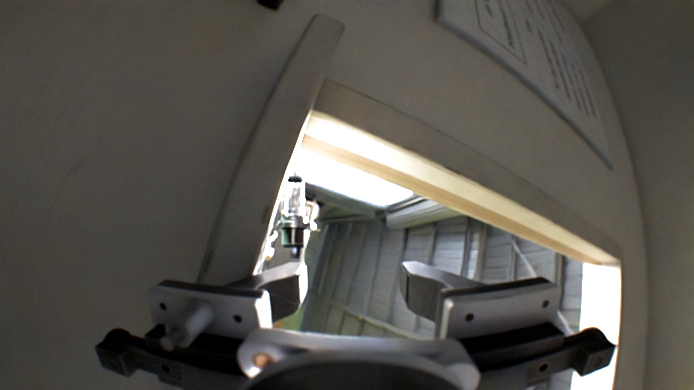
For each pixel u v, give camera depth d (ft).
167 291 0.220
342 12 1.090
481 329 0.209
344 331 21.890
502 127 1.266
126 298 0.548
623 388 1.287
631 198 2.115
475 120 1.190
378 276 21.294
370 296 21.040
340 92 0.909
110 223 0.581
